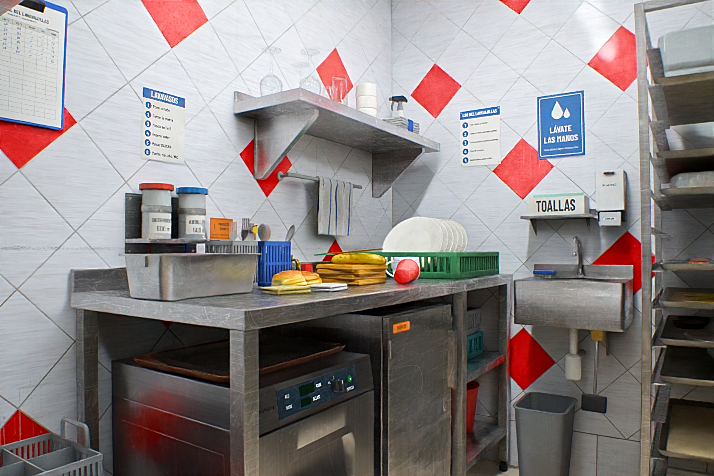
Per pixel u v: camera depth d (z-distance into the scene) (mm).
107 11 1383
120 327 1411
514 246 2320
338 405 1266
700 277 1912
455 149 2489
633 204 2049
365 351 1487
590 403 1785
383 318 1458
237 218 1783
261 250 1529
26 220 1208
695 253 1923
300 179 2068
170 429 1171
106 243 1381
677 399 1870
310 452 1171
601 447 2094
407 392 1535
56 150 1270
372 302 1303
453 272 1879
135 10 1455
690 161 1451
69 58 1296
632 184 2052
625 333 2056
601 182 2030
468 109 2454
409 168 2628
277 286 1300
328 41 2235
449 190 2503
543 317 1921
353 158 2386
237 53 1789
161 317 1073
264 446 1048
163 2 1535
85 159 1333
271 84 1932
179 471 1149
